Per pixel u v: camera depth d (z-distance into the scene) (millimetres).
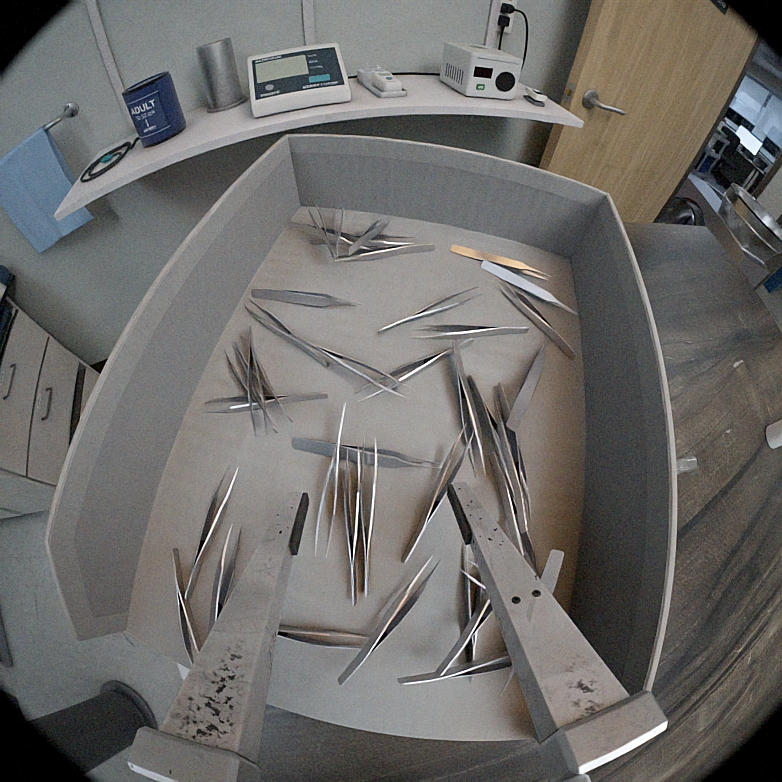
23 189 384
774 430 321
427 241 243
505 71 478
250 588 78
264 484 161
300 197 252
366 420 179
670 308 438
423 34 533
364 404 183
